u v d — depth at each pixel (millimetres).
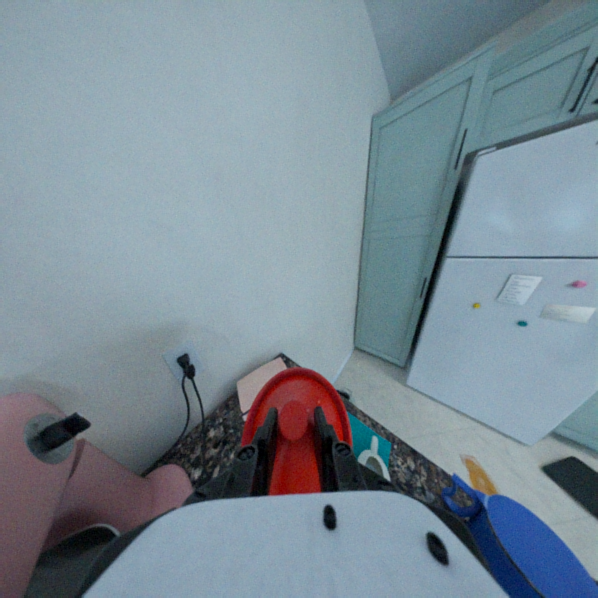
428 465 321
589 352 672
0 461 136
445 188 905
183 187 330
